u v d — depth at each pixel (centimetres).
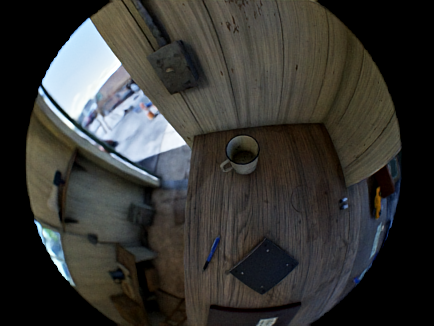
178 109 34.5
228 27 12.6
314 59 13.5
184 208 130.2
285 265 18.3
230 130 42.7
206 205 33.7
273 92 26.7
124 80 333.2
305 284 12.6
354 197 17.5
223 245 27.2
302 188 27.1
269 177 31.7
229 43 16.2
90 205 69.0
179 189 142.5
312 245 18.8
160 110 34.3
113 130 323.5
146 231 129.1
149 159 183.0
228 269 23.4
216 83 26.3
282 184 29.7
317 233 19.8
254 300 15.5
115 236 87.9
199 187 36.8
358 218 13.4
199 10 8.7
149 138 208.7
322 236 18.6
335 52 7.6
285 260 19.0
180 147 171.8
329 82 17.1
